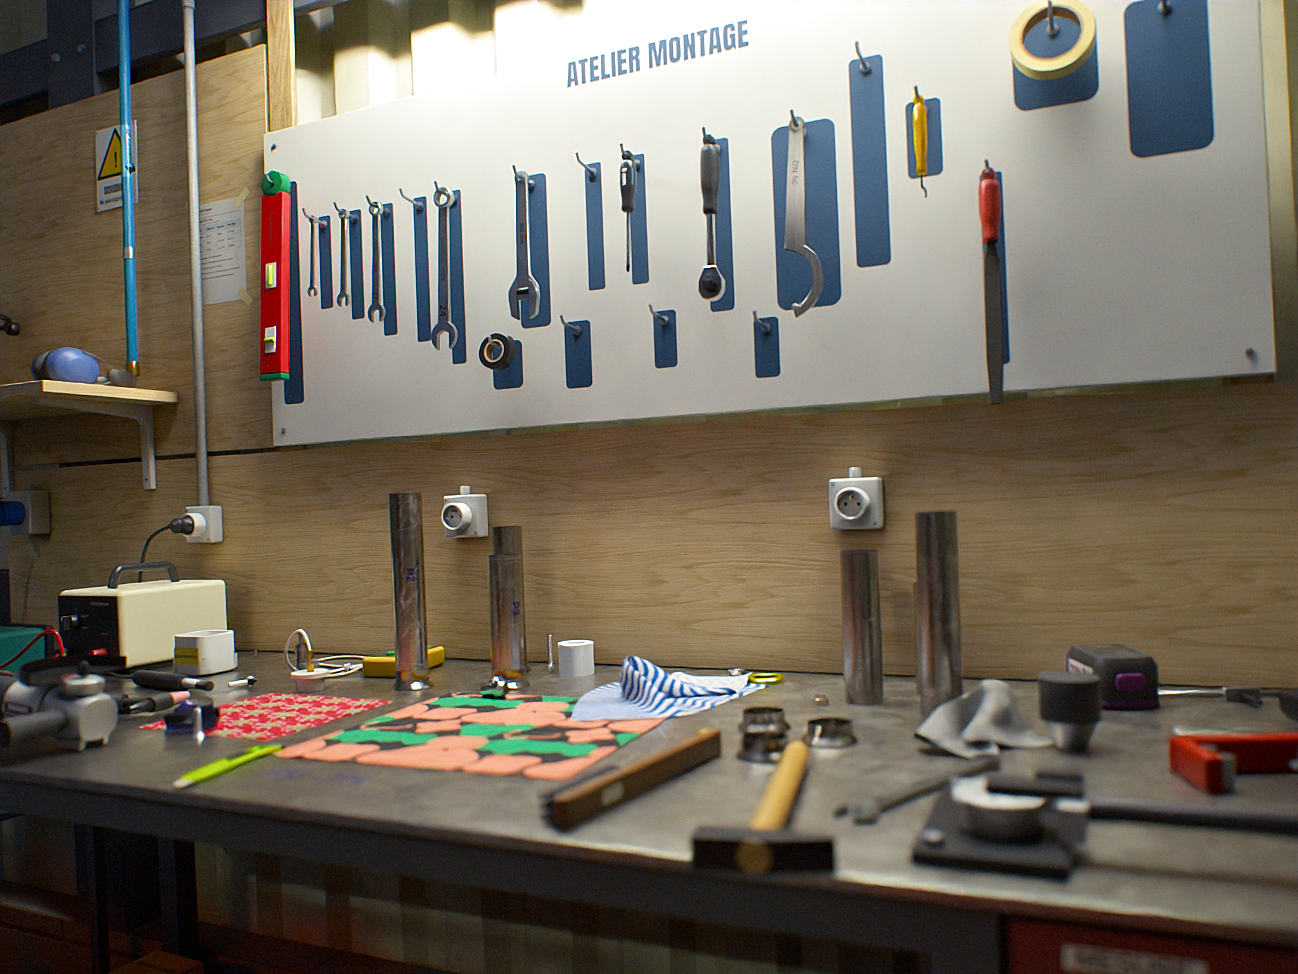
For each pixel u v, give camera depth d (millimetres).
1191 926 633
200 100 2069
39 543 2302
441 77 1970
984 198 1371
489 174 1755
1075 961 708
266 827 1025
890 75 1466
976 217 1419
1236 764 931
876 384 1482
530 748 1132
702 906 826
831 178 1504
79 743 1199
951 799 855
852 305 1494
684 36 1599
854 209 1491
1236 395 1305
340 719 1333
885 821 841
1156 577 1348
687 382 1606
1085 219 1360
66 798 1155
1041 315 1386
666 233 1617
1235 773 933
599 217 1667
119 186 2171
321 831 995
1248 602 1303
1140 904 653
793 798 881
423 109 1812
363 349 1876
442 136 1795
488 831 855
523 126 1725
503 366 1705
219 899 2310
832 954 1685
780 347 1541
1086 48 1309
